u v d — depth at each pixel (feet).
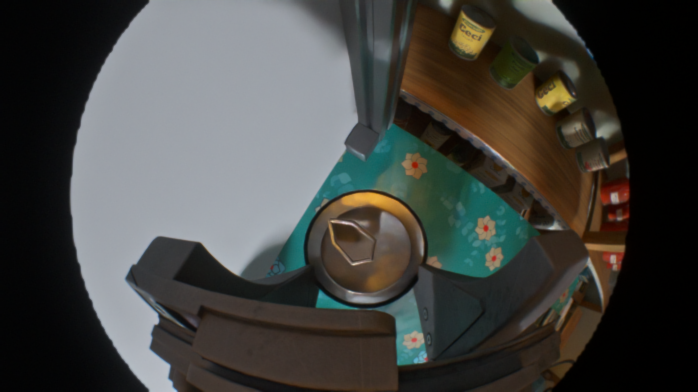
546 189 1.018
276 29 0.268
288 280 0.286
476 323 0.171
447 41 1.161
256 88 0.329
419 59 1.165
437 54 1.158
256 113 0.372
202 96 0.236
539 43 0.781
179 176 0.275
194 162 0.294
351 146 0.985
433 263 1.019
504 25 0.905
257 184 0.533
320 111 0.609
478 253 0.998
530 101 1.070
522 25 0.768
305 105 0.515
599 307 0.980
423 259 0.400
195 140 0.272
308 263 0.414
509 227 0.989
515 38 0.765
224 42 0.206
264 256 0.900
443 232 1.027
